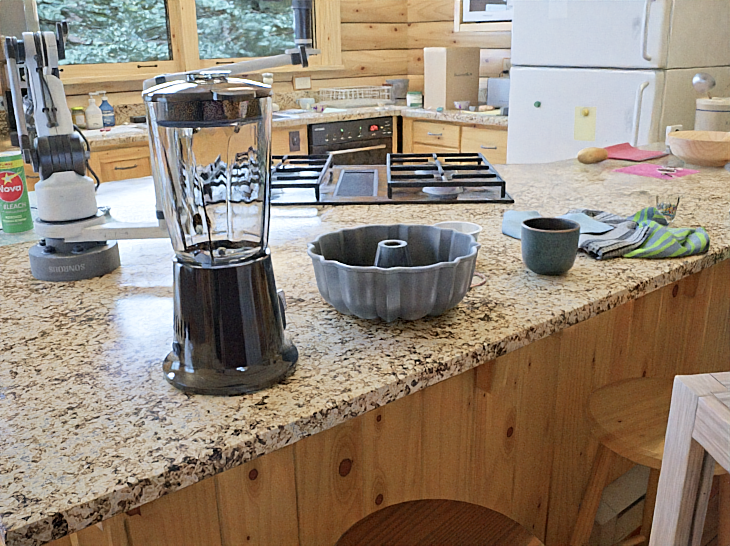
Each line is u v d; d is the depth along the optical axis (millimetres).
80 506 615
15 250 1401
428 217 1600
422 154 2183
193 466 681
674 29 2700
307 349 923
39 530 595
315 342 944
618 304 1123
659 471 1500
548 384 1472
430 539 1012
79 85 3596
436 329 979
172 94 709
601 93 2912
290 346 888
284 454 1055
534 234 1160
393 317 975
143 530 929
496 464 1421
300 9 1147
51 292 1154
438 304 980
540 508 1578
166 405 783
